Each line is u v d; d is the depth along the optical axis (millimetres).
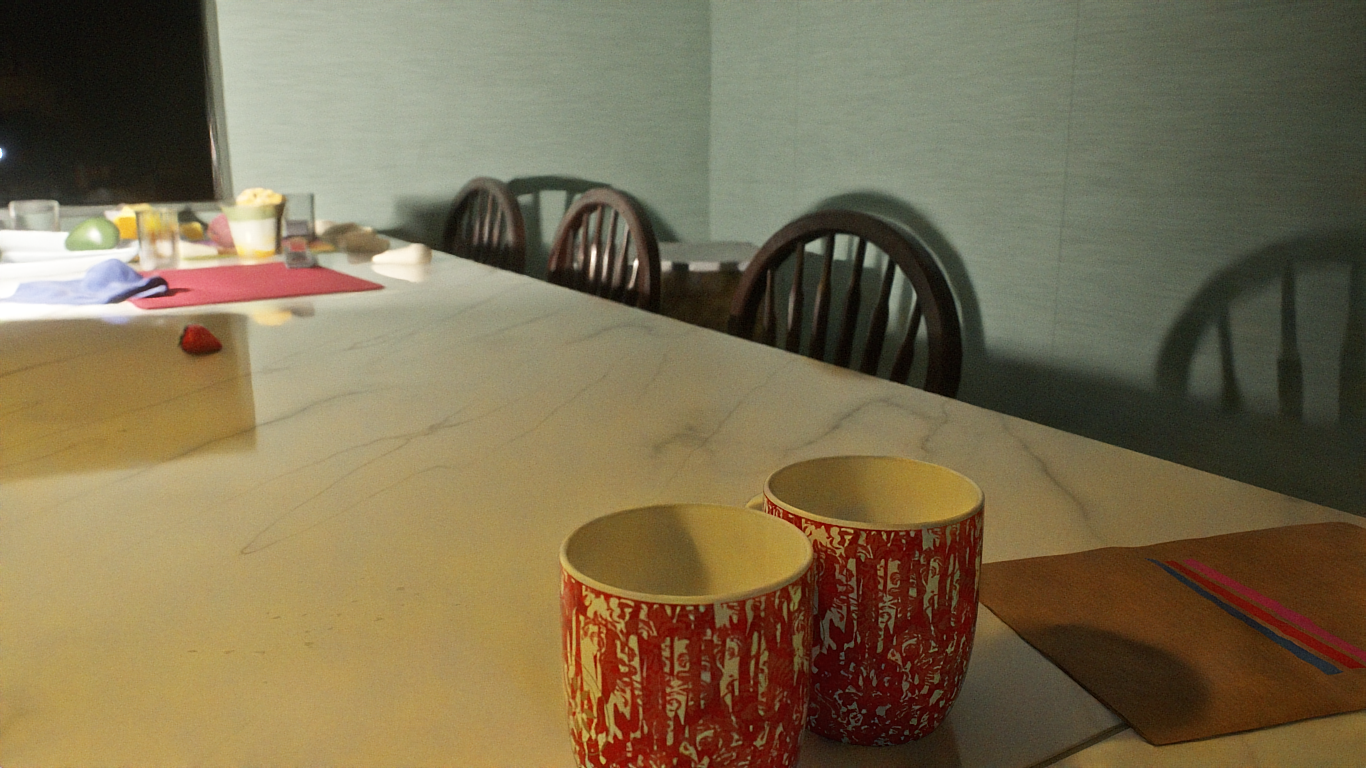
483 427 826
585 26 2984
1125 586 522
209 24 2482
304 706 423
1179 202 1947
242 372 1018
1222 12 1832
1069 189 2153
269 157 2613
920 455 753
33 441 789
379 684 440
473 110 2862
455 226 2829
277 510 644
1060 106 2147
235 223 1922
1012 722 411
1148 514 635
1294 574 543
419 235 2850
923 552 368
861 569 369
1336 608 498
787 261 3005
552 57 2951
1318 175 1727
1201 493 672
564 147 3022
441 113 2817
